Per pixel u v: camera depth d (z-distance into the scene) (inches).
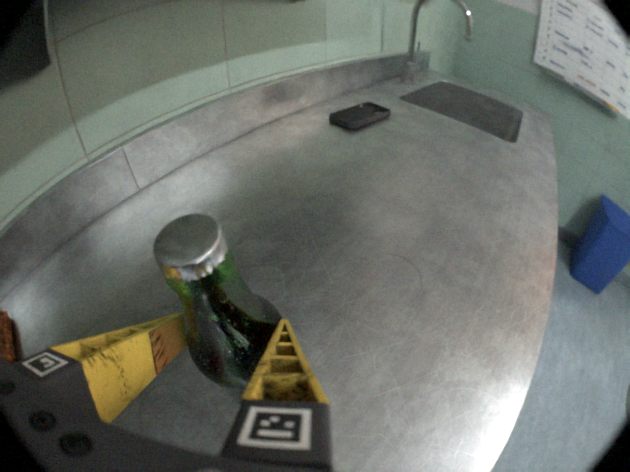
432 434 7.27
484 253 12.99
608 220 38.42
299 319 10.69
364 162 18.80
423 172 18.12
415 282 11.88
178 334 5.36
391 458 6.82
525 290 11.21
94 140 13.24
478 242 13.54
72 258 12.43
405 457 6.79
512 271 12.08
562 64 38.54
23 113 8.18
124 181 15.55
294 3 19.13
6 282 9.58
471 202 15.93
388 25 30.58
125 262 12.45
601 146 41.02
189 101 17.54
